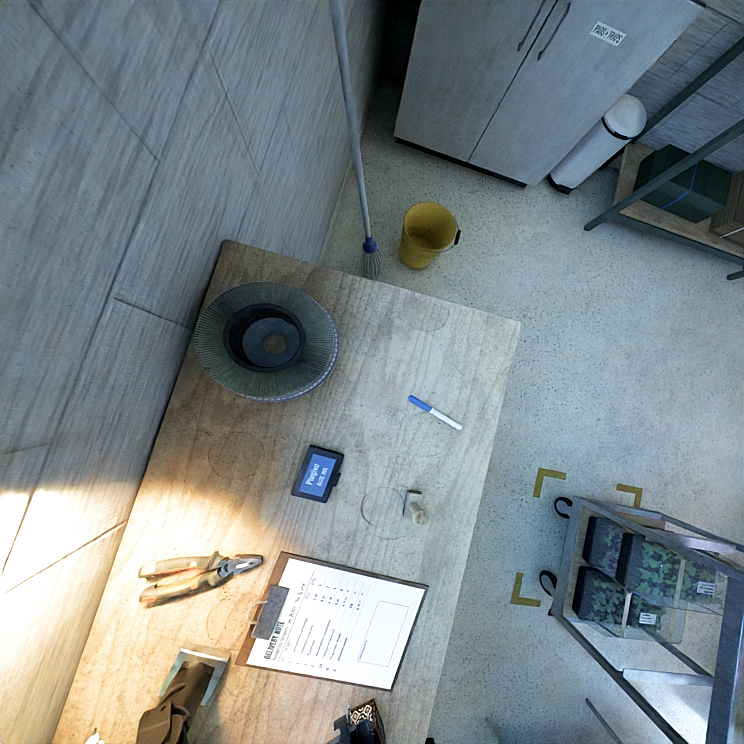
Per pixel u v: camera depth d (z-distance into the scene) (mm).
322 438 468
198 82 326
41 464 270
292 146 634
